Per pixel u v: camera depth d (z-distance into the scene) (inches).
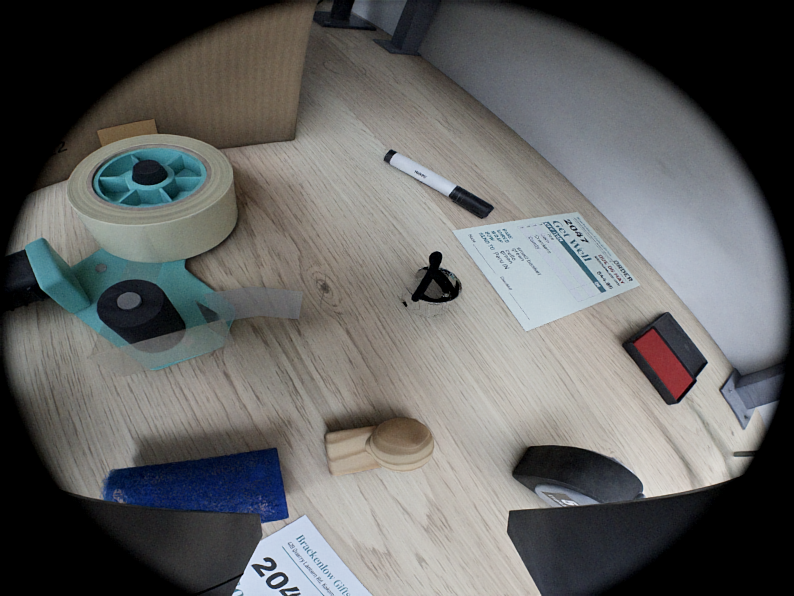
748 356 14.50
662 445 11.40
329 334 9.88
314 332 9.77
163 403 7.72
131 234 7.75
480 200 14.05
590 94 15.63
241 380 8.54
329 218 12.08
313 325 9.87
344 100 16.46
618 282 15.25
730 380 14.37
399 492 8.28
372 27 23.25
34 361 7.11
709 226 14.08
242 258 10.28
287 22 8.64
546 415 10.63
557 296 13.46
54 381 7.09
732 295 14.34
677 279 16.34
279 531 7.07
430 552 7.72
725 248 13.86
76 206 7.23
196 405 7.93
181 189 9.10
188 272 9.36
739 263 13.56
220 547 3.02
